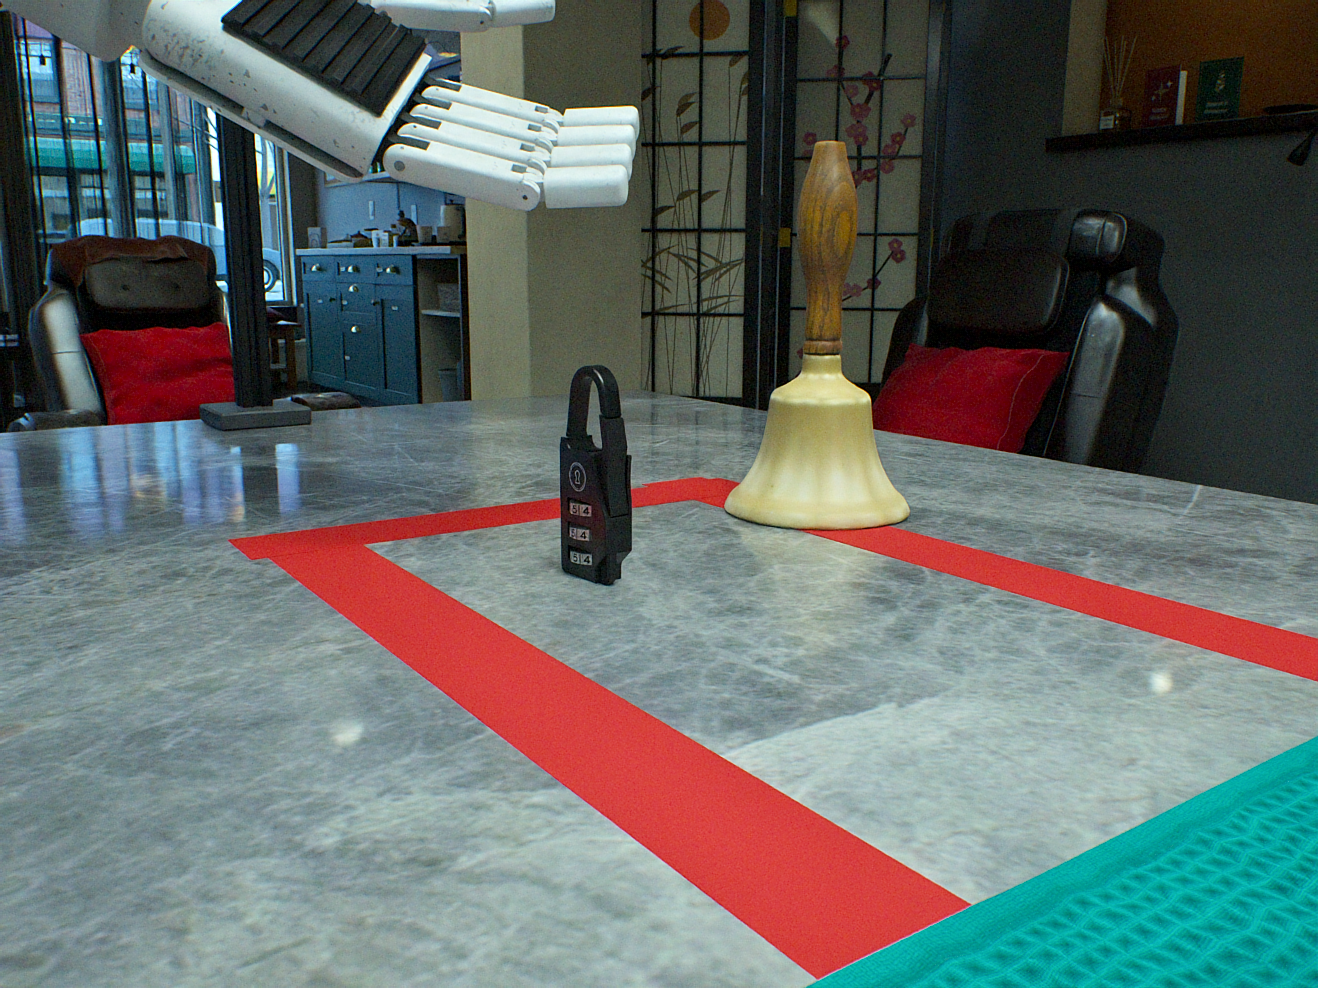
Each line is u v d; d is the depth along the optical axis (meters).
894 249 3.089
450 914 0.194
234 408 0.763
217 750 0.259
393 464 0.623
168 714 0.279
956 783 0.244
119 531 0.467
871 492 0.484
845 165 0.474
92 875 0.206
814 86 3.049
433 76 6.283
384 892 0.201
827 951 0.184
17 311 3.987
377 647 0.328
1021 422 2.335
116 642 0.331
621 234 2.566
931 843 0.218
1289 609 0.367
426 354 5.586
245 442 0.697
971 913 0.190
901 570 0.412
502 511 0.505
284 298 8.240
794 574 0.406
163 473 0.594
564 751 0.258
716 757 0.255
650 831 0.222
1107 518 0.497
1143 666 0.315
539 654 0.322
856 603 0.372
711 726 0.273
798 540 0.456
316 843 0.217
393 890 0.201
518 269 2.477
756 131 2.674
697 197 2.743
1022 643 0.333
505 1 0.499
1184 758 0.256
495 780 0.244
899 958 0.177
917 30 2.967
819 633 0.342
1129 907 0.192
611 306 2.583
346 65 0.392
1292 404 2.673
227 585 0.390
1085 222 2.383
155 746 0.261
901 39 2.980
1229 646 0.331
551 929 0.190
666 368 2.844
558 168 0.407
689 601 0.374
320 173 7.954
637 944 0.186
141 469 0.606
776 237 3.104
